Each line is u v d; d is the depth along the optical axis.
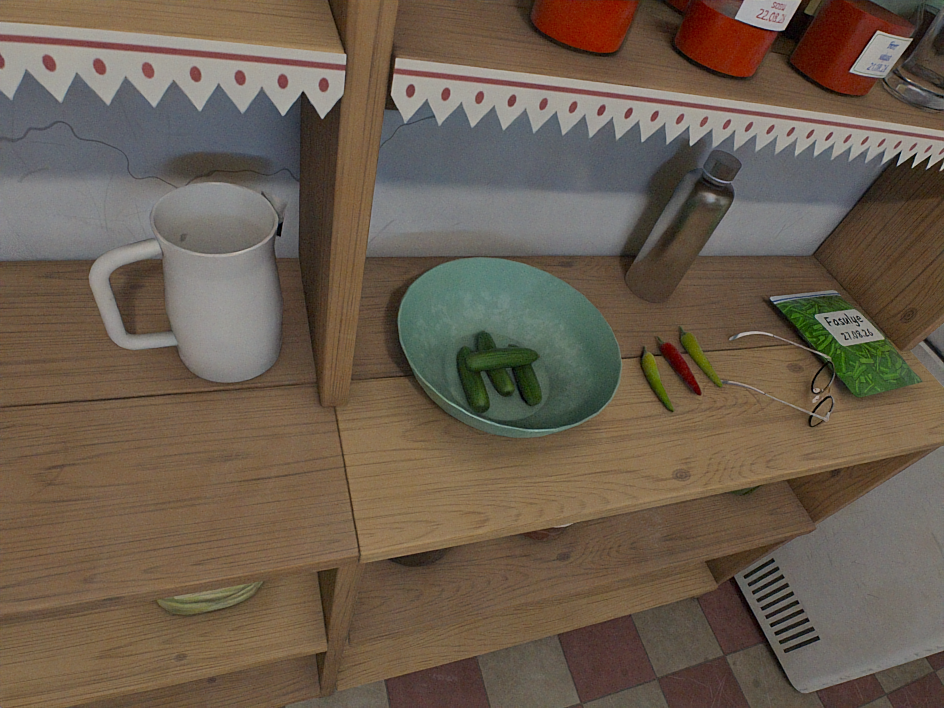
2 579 0.421
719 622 1.391
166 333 0.544
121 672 0.676
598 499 0.592
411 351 0.613
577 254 0.869
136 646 0.698
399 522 0.526
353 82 0.336
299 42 0.309
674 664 1.299
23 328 0.564
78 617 0.702
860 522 1.105
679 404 0.709
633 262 0.834
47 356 0.551
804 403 0.766
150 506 0.483
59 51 0.274
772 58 0.511
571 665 1.247
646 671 1.275
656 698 1.241
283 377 0.600
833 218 0.976
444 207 0.731
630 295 0.831
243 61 0.302
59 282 0.611
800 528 1.056
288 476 0.530
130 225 0.628
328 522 0.511
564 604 1.210
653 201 0.824
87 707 0.908
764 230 0.949
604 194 0.788
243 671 0.995
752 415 0.727
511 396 0.648
